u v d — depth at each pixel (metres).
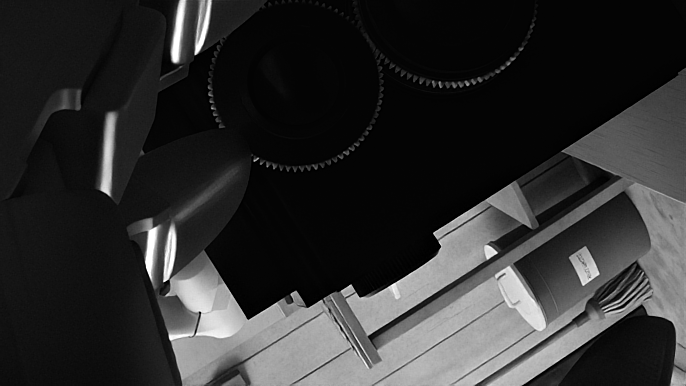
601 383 0.167
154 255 0.220
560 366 3.680
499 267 2.907
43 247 0.123
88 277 0.122
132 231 0.210
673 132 0.337
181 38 0.185
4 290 0.118
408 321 2.877
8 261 0.120
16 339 0.115
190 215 0.220
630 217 3.250
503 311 3.595
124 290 0.123
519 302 3.355
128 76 0.152
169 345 0.126
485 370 3.624
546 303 3.223
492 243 3.318
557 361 3.682
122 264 0.126
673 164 0.351
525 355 3.526
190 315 2.415
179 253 0.223
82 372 0.115
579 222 3.252
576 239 3.233
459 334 3.574
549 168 3.533
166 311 2.405
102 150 0.152
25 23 0.153
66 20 0.155
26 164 0.134
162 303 2.414
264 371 3.444
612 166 0.405
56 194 0.128
